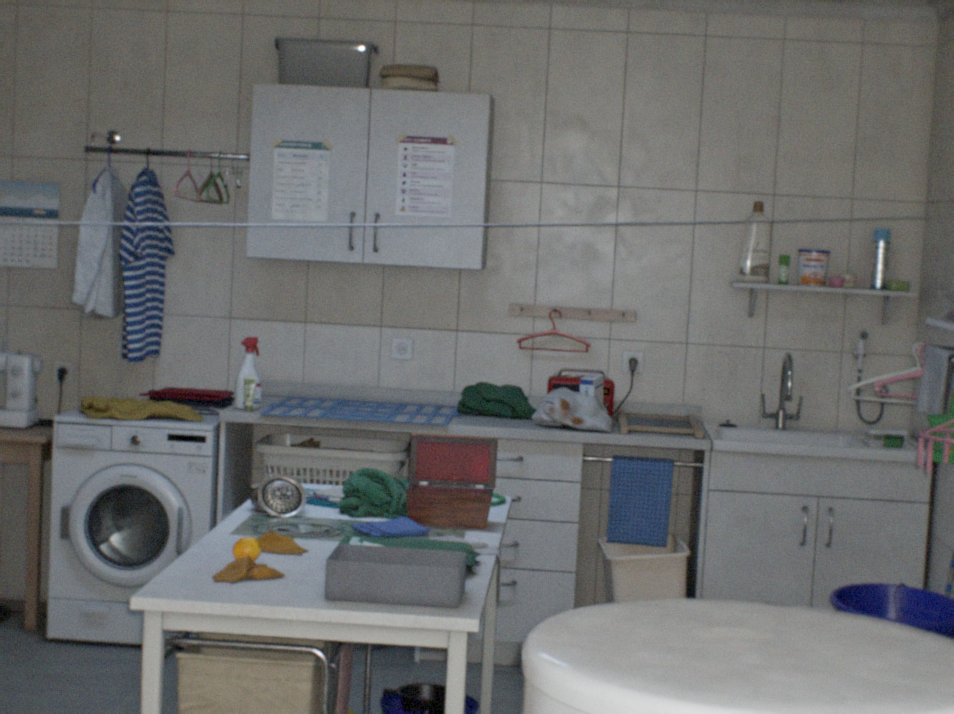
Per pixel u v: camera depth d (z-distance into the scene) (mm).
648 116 6864
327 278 6991
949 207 6382
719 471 6374
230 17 6932
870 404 6900
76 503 6418
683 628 2261
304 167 6618
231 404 6931
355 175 6609
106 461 6438
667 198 6885
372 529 4679
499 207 6928
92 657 6335
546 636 2190
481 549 4533
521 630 6465
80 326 7068
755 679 2024
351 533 4672
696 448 6333
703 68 6837
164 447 6416
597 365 6953
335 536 4617
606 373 6954
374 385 7014
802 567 6384
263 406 6655
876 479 6342
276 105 6607
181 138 6982
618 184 6893
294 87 6597
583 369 6802
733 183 6864
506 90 6890
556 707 2049
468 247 6605
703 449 6332
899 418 6898
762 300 6894
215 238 7006
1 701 5726
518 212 6925
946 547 6108
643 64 6849
